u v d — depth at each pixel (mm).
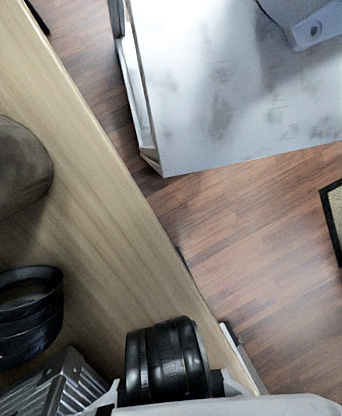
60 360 246
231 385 158
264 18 245
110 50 843
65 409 219
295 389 1807
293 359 1694
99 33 823
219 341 325
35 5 767
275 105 277
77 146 202
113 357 287
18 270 218
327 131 306
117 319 271
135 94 771
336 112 300
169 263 264
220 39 241
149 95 240
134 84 762
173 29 229
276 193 1214
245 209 1201
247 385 368
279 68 265
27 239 217
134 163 982
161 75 238
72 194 213
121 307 267
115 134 929
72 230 224
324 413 121
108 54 845
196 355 165
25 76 180
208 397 161
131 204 230
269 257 1349
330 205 1320
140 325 282
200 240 1197
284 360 1675
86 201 218
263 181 1171
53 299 193
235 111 268
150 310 279
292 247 1364
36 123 190
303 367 1748
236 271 1325
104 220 228
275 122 284
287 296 1486
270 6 237
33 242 219
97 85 865
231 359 342
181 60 238
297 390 1817
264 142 289
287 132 293
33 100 185
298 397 133
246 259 1314
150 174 1015
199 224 1163
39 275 222
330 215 1346
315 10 220
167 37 229
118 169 216
